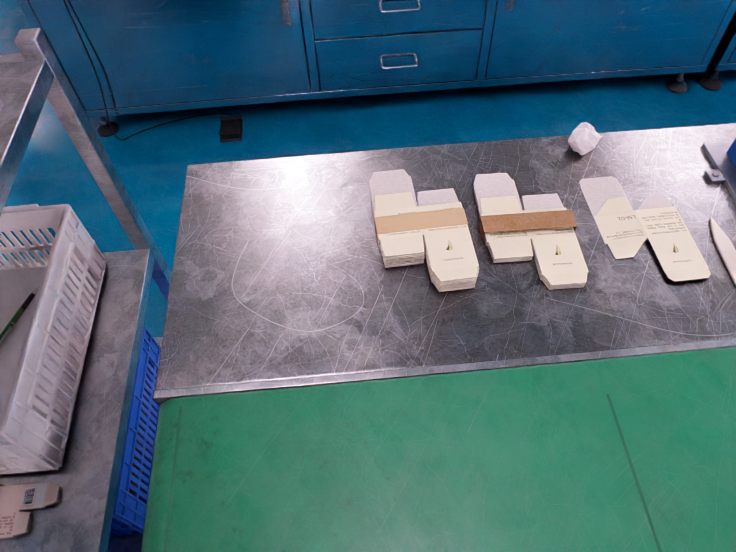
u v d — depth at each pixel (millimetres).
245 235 820
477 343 710
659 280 756
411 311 739
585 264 759
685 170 871
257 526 591
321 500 604
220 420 659
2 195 658
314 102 2188
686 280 755
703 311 727
